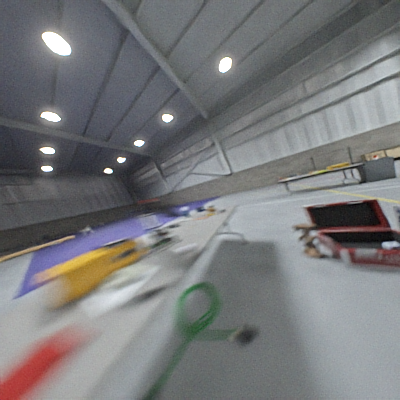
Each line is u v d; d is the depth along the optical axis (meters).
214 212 1.401
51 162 10.614
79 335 0.292
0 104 5.065
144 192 17.116
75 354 0.252
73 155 10.390
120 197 16.988
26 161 9.580
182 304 0.858
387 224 0.916
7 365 0.265
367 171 2.872
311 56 5.761
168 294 0.350
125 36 4.050
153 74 5.488
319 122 6.344
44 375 0.224
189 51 4.989
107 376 0.205
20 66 4.186
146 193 17.008
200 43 4.814
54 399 0.193
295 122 6.815
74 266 0.462
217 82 6.661
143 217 0.805
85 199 13.567
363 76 5.243
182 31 4.333
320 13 4.821
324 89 5.881
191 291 0.957
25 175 10.584
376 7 4.616
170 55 4.849
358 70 5.206
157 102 7.112
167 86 6.273
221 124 8.886
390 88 4.990
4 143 7.289
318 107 6.057
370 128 5.579
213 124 9.143
